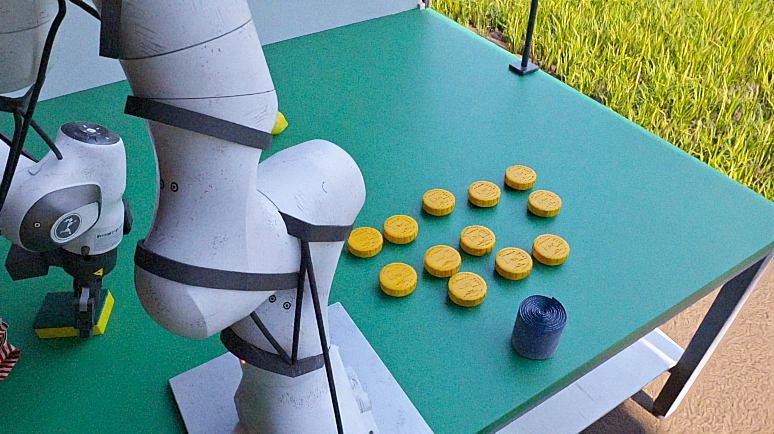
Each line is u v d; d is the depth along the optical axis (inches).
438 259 38.19
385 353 33.74
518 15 140.88
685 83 112.48
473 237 39.84
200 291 17.96
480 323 35.41
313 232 20.10
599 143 50.58
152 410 30.90
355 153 49.45
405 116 54.09
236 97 17.16
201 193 17.80
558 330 31.59
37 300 36.84
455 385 32.08
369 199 44.66
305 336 23.55
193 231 17.95
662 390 59.42
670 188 45.66
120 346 34.11
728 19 134.47
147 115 16.62
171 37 15.67
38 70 20.93
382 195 45.04
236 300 18.85
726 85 117.33
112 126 52.94
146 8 15.25
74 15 53.92
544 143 50.58
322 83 59.11
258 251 19.06
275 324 23.21
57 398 31.42
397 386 31.41
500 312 36.07
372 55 64.09
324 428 25.85
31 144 50.72
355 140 50.99
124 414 30.71
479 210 43.63
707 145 94.83
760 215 43.12
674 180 46.47
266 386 25.20
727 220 42.69
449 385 32.09
